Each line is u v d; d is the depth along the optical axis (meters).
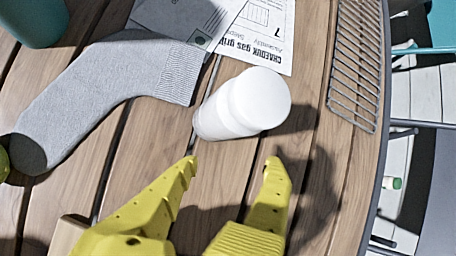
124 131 0.223
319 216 0.282
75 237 0.181
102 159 0.212
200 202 0.237
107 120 0.217
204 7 0.259
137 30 0.228
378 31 0.363
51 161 0.189
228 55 0.263
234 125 0.149
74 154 0.203
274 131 0.274
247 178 0.257
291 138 0.280
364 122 0.328
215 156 0.248
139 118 0.228
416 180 0.684
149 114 0.231
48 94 0.195
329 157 0.297
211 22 0.260
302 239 0.271
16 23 0.144
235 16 0.271
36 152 0.185
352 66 0.334
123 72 0.221
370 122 0.321
